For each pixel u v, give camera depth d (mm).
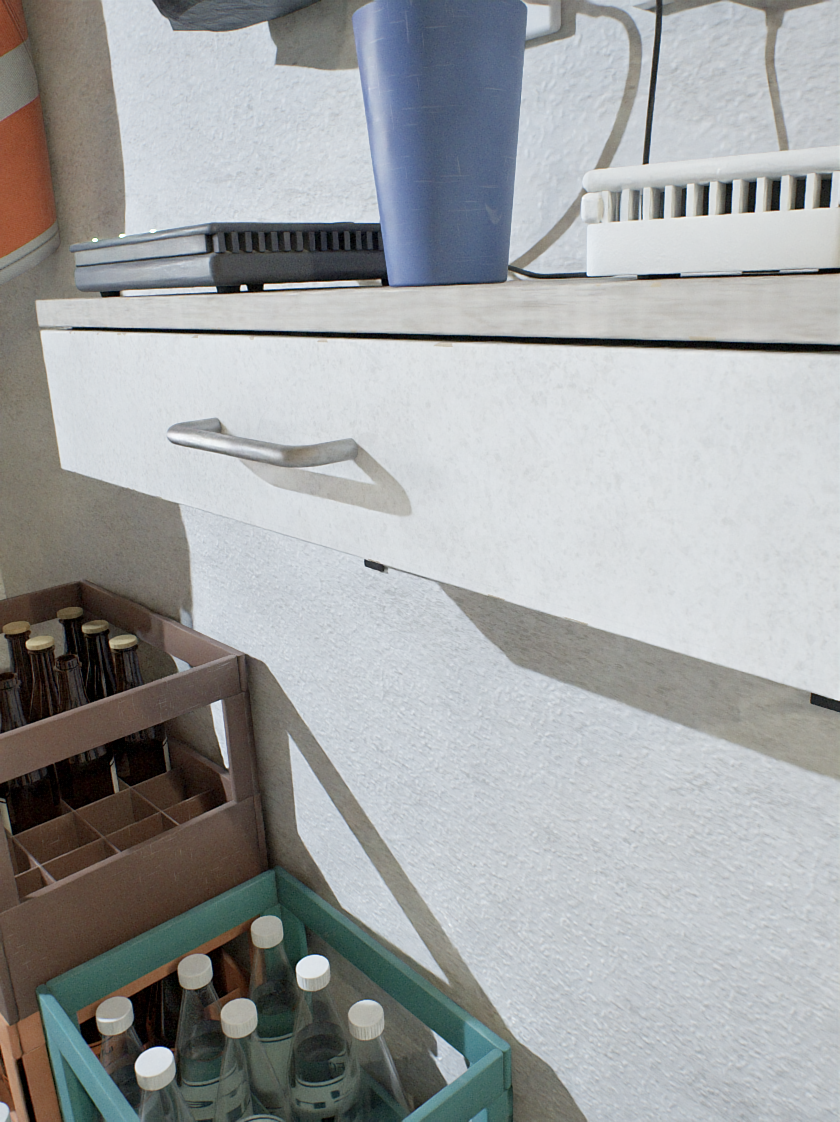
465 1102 749
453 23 385
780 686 538
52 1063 885
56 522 1349
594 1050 735
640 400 305
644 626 325
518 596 368
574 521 338
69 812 1052
